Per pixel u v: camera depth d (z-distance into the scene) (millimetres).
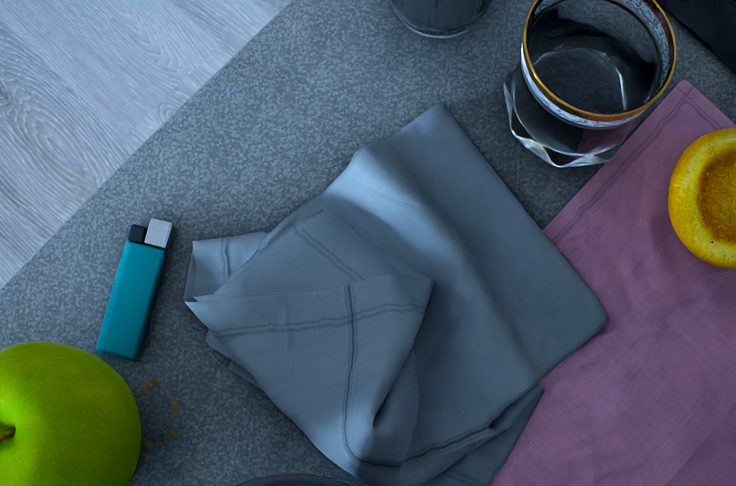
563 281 602
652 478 589
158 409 598
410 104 635
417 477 577
